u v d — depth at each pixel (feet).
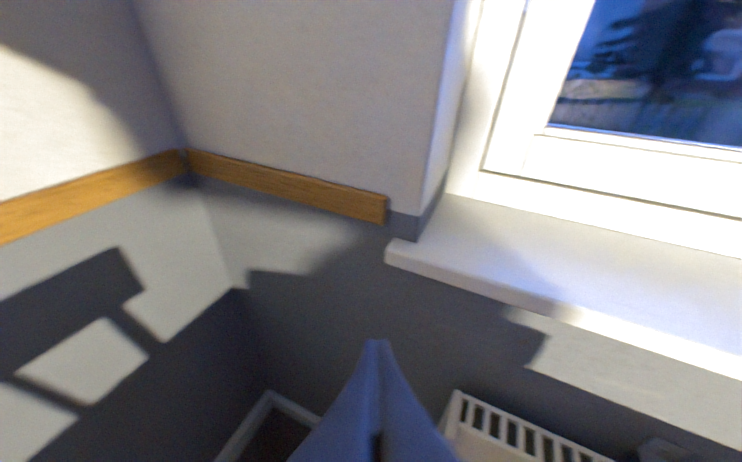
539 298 0.934
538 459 1.165
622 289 0.966
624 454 1.257
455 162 1.415
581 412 1.250
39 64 0.964
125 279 1.402
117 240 1.324
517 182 1.340
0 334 1.052
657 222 1.186
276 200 1.388
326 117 1.034
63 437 1.337
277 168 1.273
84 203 1.149
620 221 1.242
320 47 0.912
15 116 0.947
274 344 2.318
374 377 0.301
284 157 1.221
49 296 1.152
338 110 0.999
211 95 1.216
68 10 0.992
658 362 0.975
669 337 0.821
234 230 1.689
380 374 0.308
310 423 2.868
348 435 0.215
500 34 1.088
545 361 1.187
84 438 1.425
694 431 1.055
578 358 1.108
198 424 2.162
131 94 1.223
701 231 1.138
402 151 0.976
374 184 1.095
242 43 1.024
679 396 1.007
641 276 1.023
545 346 1.147
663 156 1.079
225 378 2.310
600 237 1.218
